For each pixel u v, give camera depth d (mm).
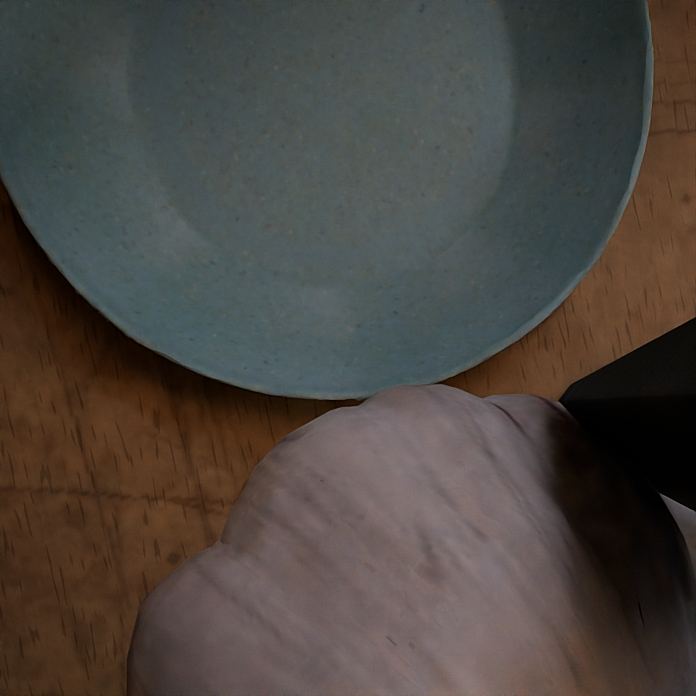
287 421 224
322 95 219
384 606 72
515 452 81
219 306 212
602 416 79
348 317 217
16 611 218
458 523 75
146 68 215
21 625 218
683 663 75
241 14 217
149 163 215
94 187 208
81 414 219
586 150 218
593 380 80
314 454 79
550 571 73
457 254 222
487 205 224
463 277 220
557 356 232
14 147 197
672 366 68
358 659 71
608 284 233
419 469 78
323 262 220
